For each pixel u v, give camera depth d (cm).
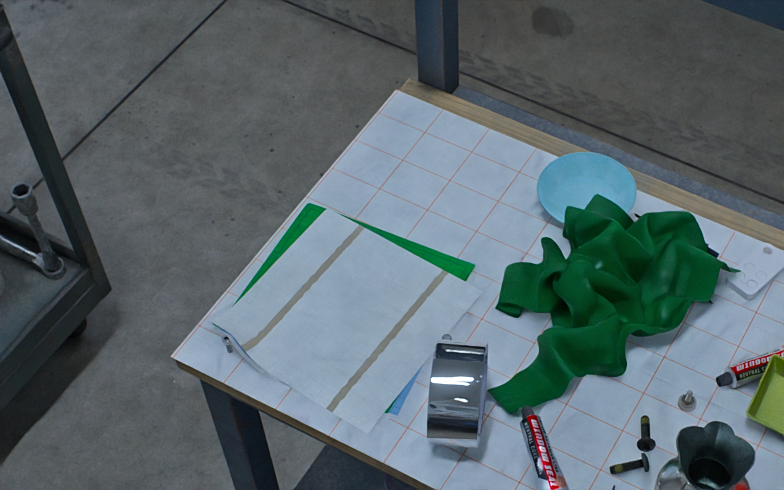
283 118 276.4
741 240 146.1
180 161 268.0
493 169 151.0
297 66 285.8
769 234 146.9
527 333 137.4
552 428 130.6
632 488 127.0
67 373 236.6
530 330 137.6
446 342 124.7
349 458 169.9
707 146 276.3
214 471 225.9
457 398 121.1
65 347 239.9
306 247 142.5
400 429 129.9
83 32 289.5
